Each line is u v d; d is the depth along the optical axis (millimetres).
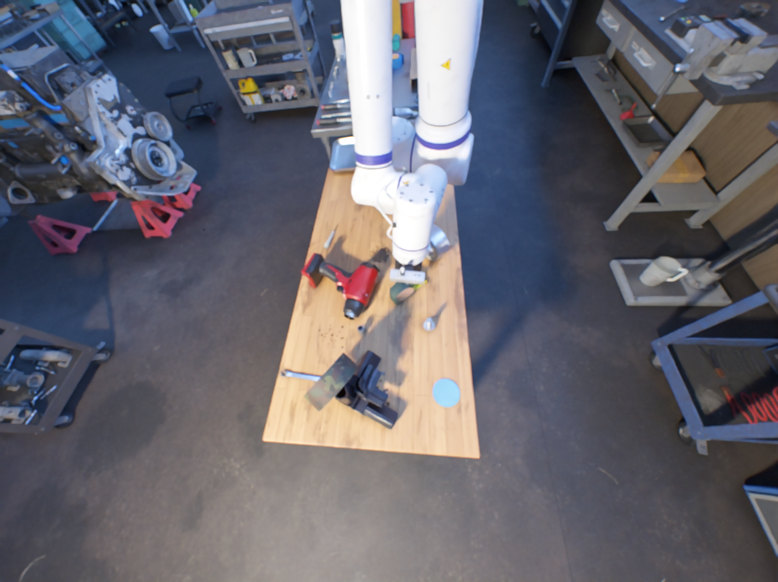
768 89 1126
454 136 772
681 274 1533
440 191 734
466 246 2007
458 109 719
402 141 869
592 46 2761
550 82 2940
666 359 1319
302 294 956
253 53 2835
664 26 1485
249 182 2722
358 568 1212
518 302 1740
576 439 1347
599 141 2387
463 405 718
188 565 1291
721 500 1176
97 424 1686
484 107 2862
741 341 1306
